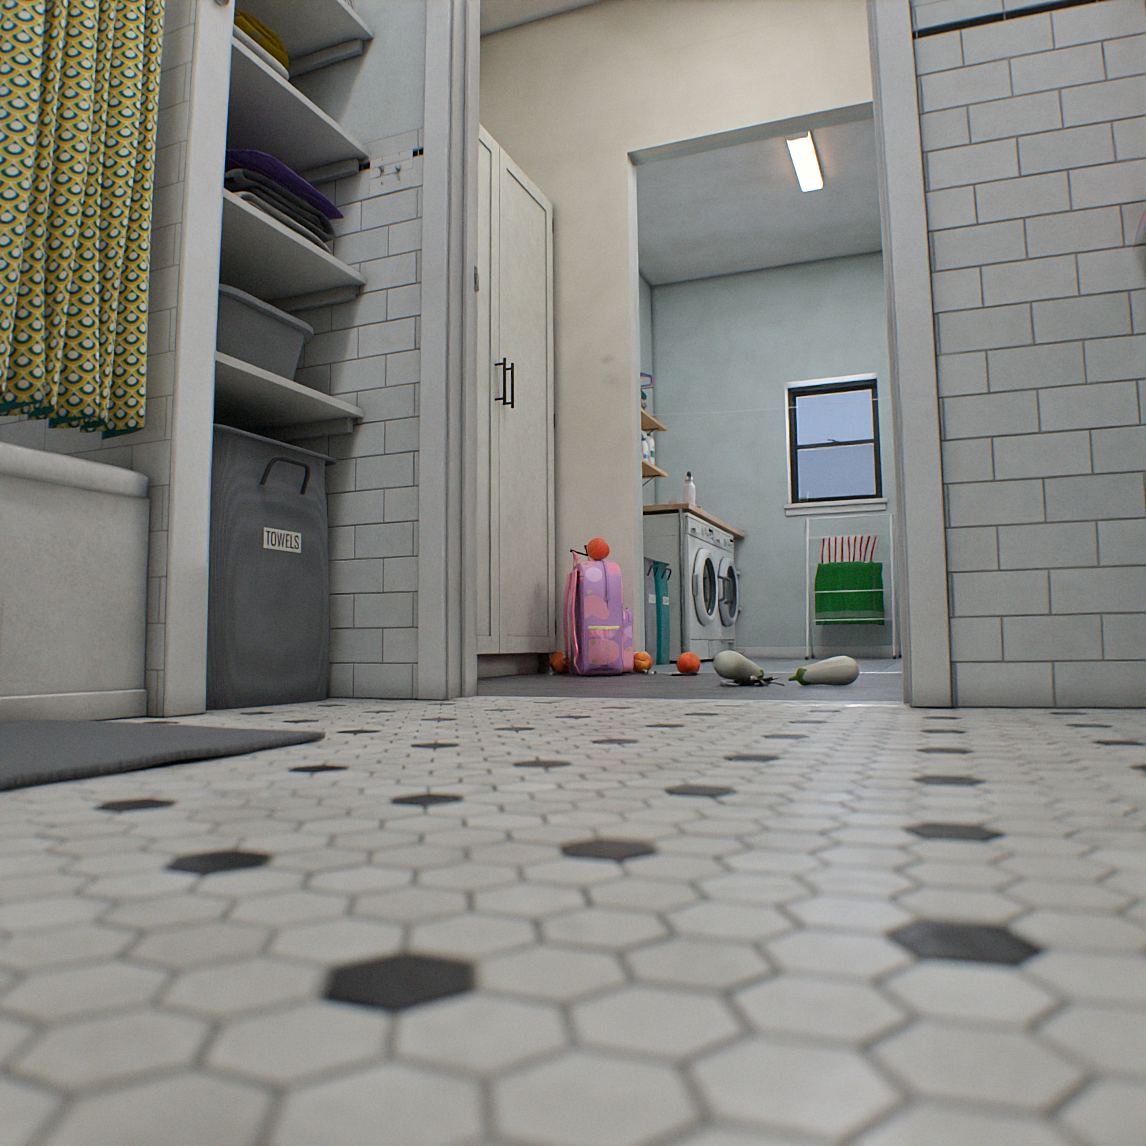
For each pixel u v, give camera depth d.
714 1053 0.244
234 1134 0.199
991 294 1.502
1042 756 0.843
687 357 6.760
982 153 1.523
